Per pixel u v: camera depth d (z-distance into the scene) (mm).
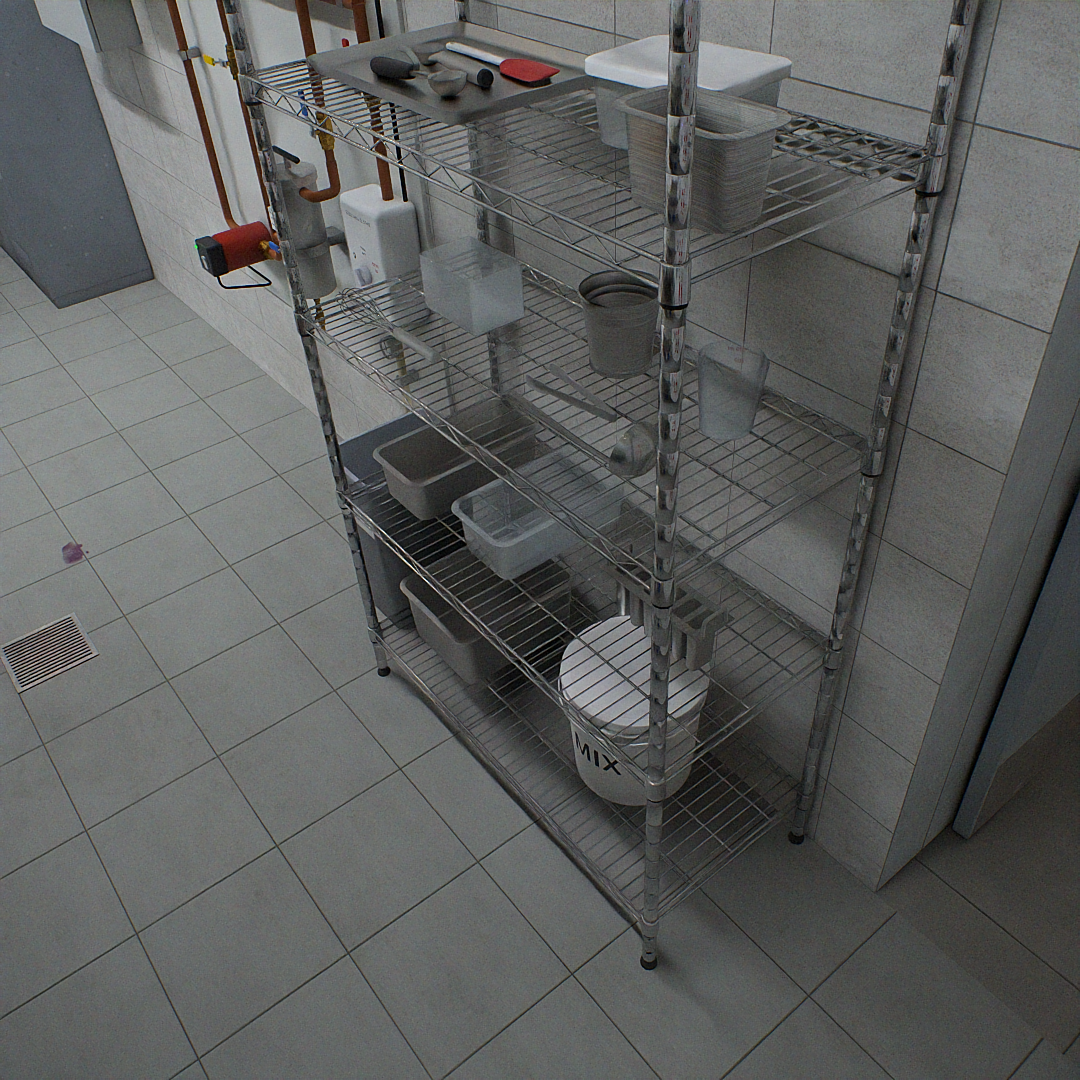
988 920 1842
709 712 2065
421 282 1906
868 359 1345
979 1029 1693
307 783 2155
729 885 1921
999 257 1130
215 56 2637
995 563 1393
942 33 1070
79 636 2539
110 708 2349
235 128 2743
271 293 3131
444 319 2275
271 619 2557
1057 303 1099
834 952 1809
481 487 1983
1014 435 1216
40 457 3190
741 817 2037
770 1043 1692
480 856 1996
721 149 907
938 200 1160
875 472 1384
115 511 2947
